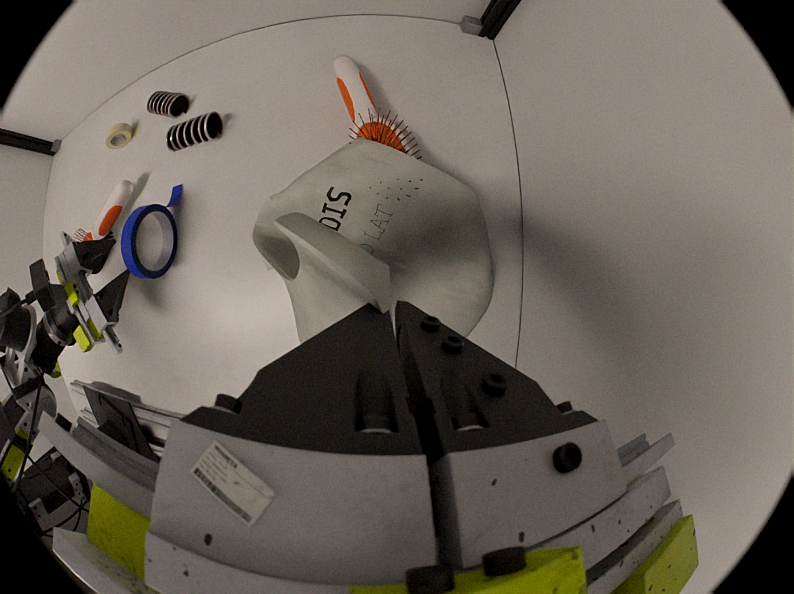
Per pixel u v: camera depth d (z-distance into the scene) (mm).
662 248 123
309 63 262
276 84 262
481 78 293
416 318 85
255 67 250
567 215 238
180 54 208
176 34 155
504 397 52
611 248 180
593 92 149
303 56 258
